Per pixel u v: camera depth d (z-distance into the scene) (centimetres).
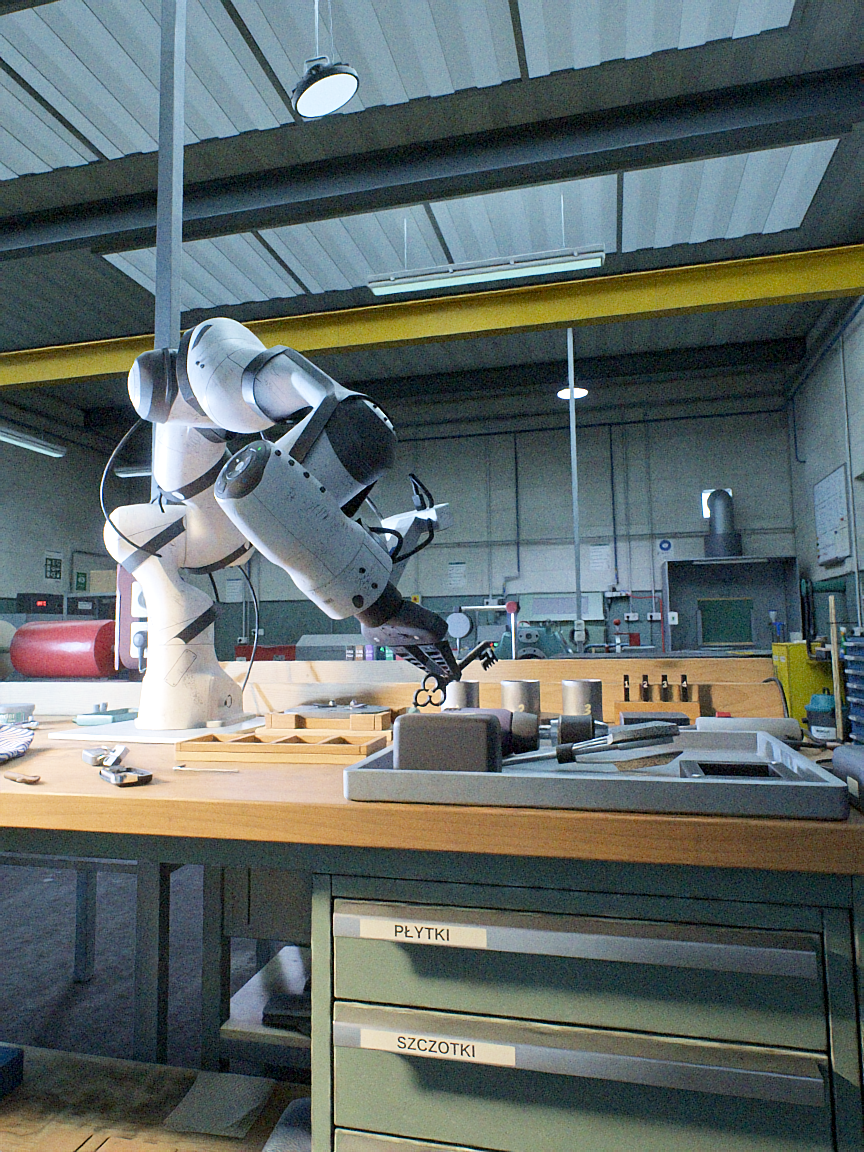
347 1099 71.9
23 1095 132.3
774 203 486.2
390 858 72.7
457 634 156.0
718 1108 64.1
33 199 476.9
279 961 185.6
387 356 753.3
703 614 787.9
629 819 63.5
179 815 73.7
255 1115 125.6
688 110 397.3
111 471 961.4
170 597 124.3
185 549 126.9
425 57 359.1
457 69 368.6
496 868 70.2
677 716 112.1
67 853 81.4
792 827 60.4
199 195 467.1
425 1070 70.3
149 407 101.6
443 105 398.1
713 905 65.6
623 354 757.2
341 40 349.6
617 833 63.6
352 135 420.6
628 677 127.2
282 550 67.7
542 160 408.7
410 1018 70.2
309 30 342.1
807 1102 59.9
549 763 87.8
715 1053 63.7
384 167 437.8
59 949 242.3
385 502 907.0
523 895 69.6
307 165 445.2
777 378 810.1
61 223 491.3
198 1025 193.3
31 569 822.5
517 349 740.0
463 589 874.0
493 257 550.3
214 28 340.2
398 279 486.2
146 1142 119.5
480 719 73.8
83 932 220.7
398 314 384.3
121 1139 119.5
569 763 87.6
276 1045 151.0
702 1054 63.5
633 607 825.6
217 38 345.9
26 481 820.1
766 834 60.8
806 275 337.6
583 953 65.0
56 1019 197.4
